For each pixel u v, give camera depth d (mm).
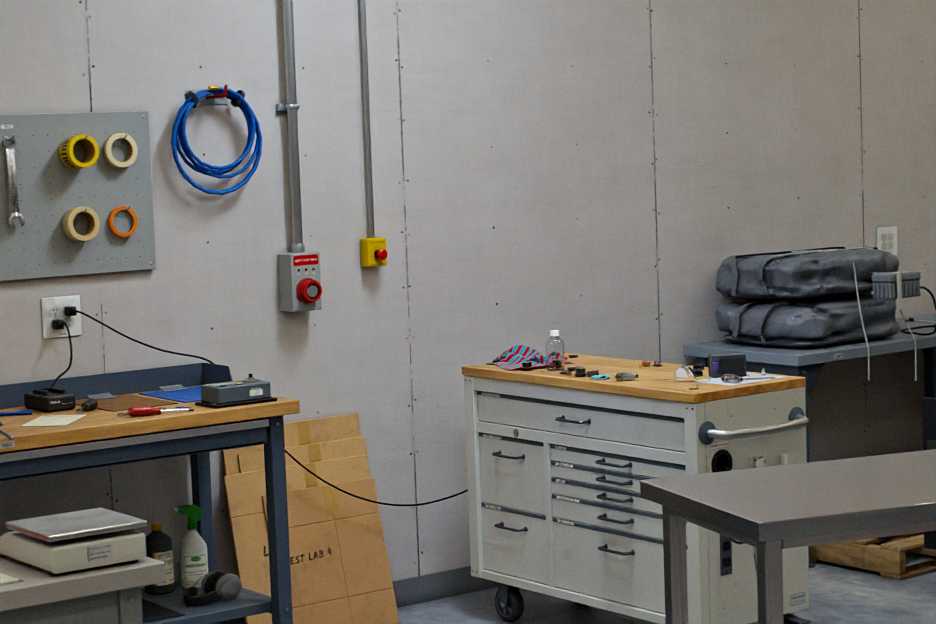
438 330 7211
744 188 8120
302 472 6816
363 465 6967
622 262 7735
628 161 7729
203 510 6532
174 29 6497
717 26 7983
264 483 6721
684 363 7962
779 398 6160
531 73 7414
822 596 7084
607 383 6255
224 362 6674
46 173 6224
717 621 6045
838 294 7693
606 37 7630
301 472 6814
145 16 6431
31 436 5591
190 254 6575
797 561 6247
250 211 6707
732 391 6032
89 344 6367
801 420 6119
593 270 7647
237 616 6135
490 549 6860
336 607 6783
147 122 6430
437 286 7198
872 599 7009
